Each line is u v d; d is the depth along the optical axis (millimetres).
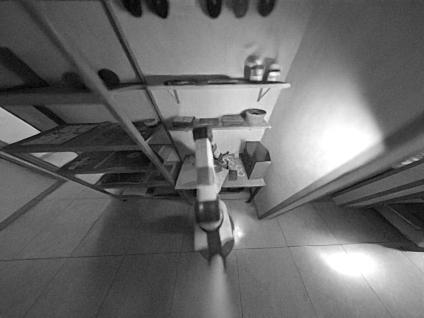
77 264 917
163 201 1338
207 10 417
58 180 1530
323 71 427
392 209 1107
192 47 539
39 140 642
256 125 732
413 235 947
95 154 928
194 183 894
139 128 753
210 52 556
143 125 790
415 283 818
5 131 1642
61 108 750
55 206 1304
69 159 1973
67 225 1145
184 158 1139
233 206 1281
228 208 1263
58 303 766
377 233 1061
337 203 1281
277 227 1110
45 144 607
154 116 822
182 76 631
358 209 1238
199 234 499
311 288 805
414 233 958
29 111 758
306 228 1100
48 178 1446
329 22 400
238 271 876
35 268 902
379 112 284
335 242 1011
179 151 1146
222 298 115
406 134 244
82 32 489
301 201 637
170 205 1298
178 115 823
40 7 255
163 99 728
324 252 958
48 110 754
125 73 611
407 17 239
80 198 1381
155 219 1181
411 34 235
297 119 571
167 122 867
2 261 937
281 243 1010
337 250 968
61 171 779
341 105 370
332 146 402
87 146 592
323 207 1260
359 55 320
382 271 867
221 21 479
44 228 1126
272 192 856
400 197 972
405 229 982
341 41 364
